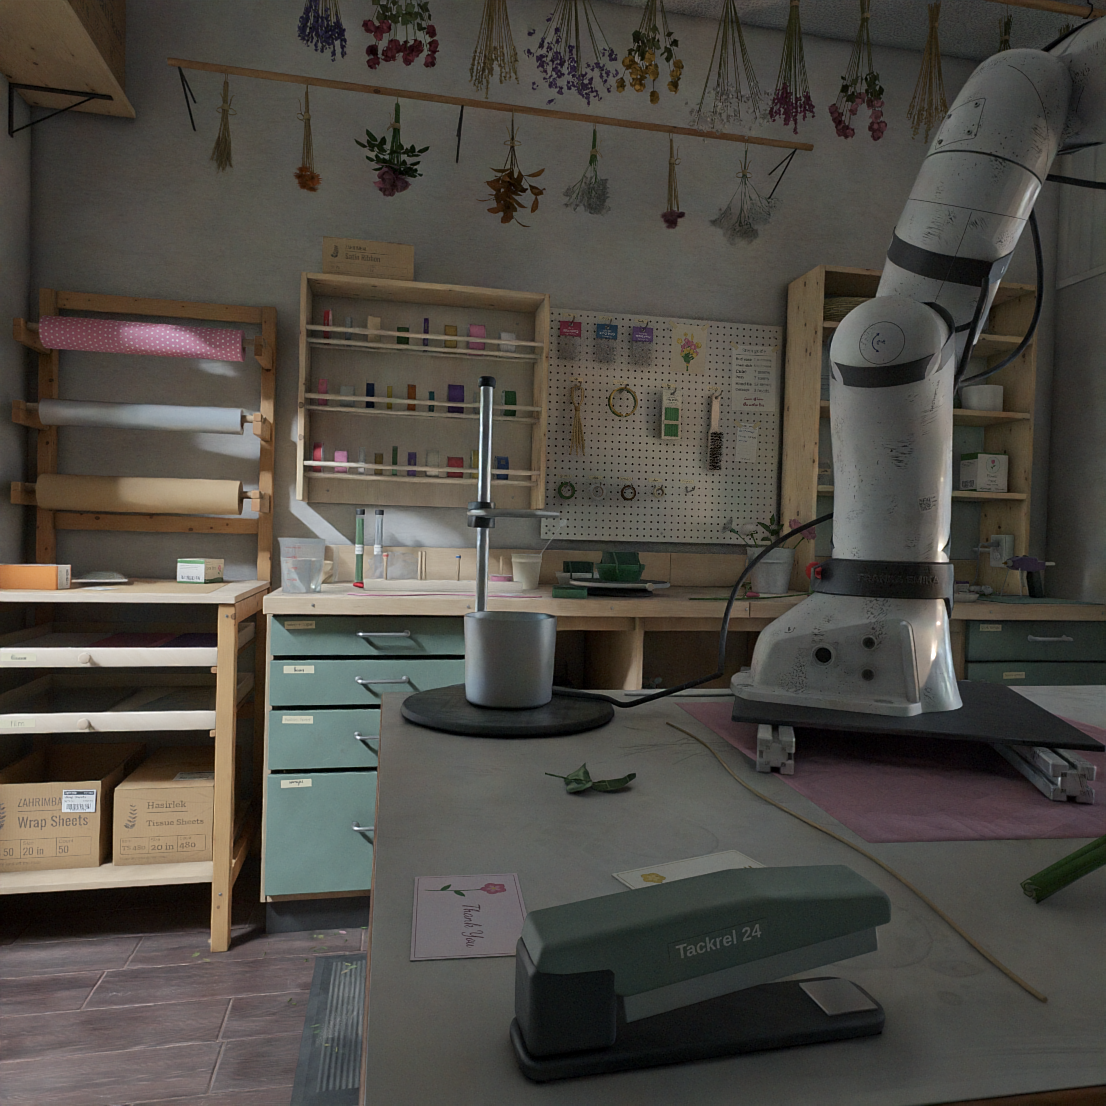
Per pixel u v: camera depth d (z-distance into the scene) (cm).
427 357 278.4
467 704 86.6
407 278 260.2
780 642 81.6
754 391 300.3
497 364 283.2
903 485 78.0
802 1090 29.1
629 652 237.2
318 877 214.2
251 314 264.3
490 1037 31.6
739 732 82.5
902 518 78.3
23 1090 156.4
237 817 249.1
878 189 312.1
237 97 266.2
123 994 188.5
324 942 213.9
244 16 266.0
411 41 276.6
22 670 256.4
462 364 280.8
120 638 237.9
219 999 187.2
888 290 84.8
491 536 286.0
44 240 256.1
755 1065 30.4
